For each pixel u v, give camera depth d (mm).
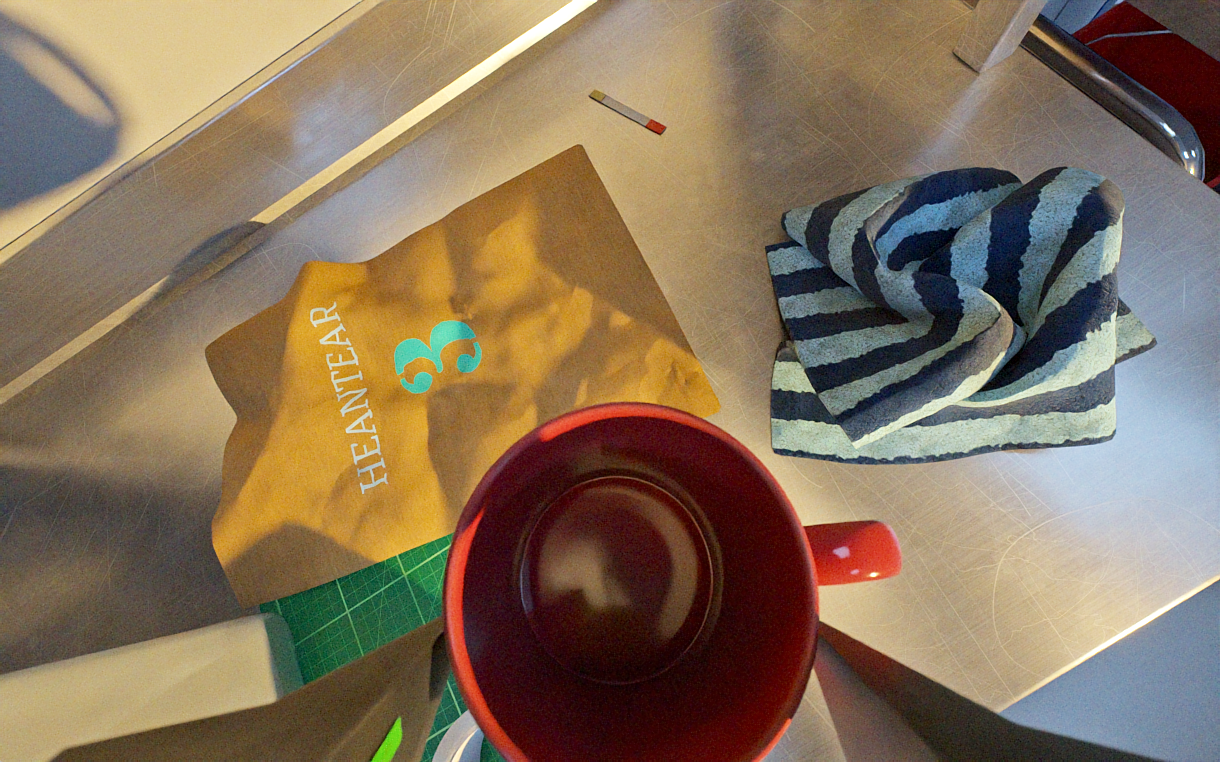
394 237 445
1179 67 929
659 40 442
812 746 285
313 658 356
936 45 385
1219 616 943
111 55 338
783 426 331
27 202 381
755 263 369
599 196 405
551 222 409
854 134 379
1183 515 278
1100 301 260
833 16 411
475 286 407
